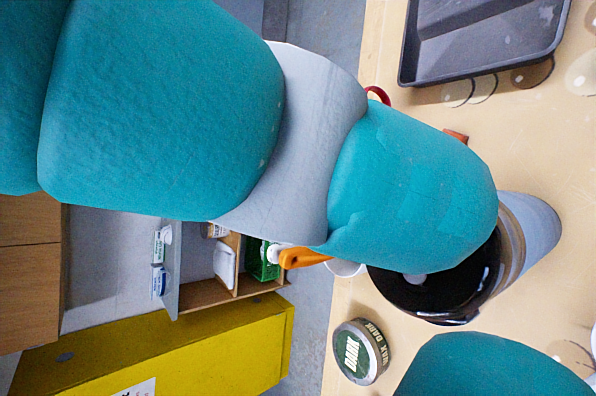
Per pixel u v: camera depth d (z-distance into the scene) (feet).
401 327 1.366
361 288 1.568
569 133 0.904
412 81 1.303
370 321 1.496
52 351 4.531
